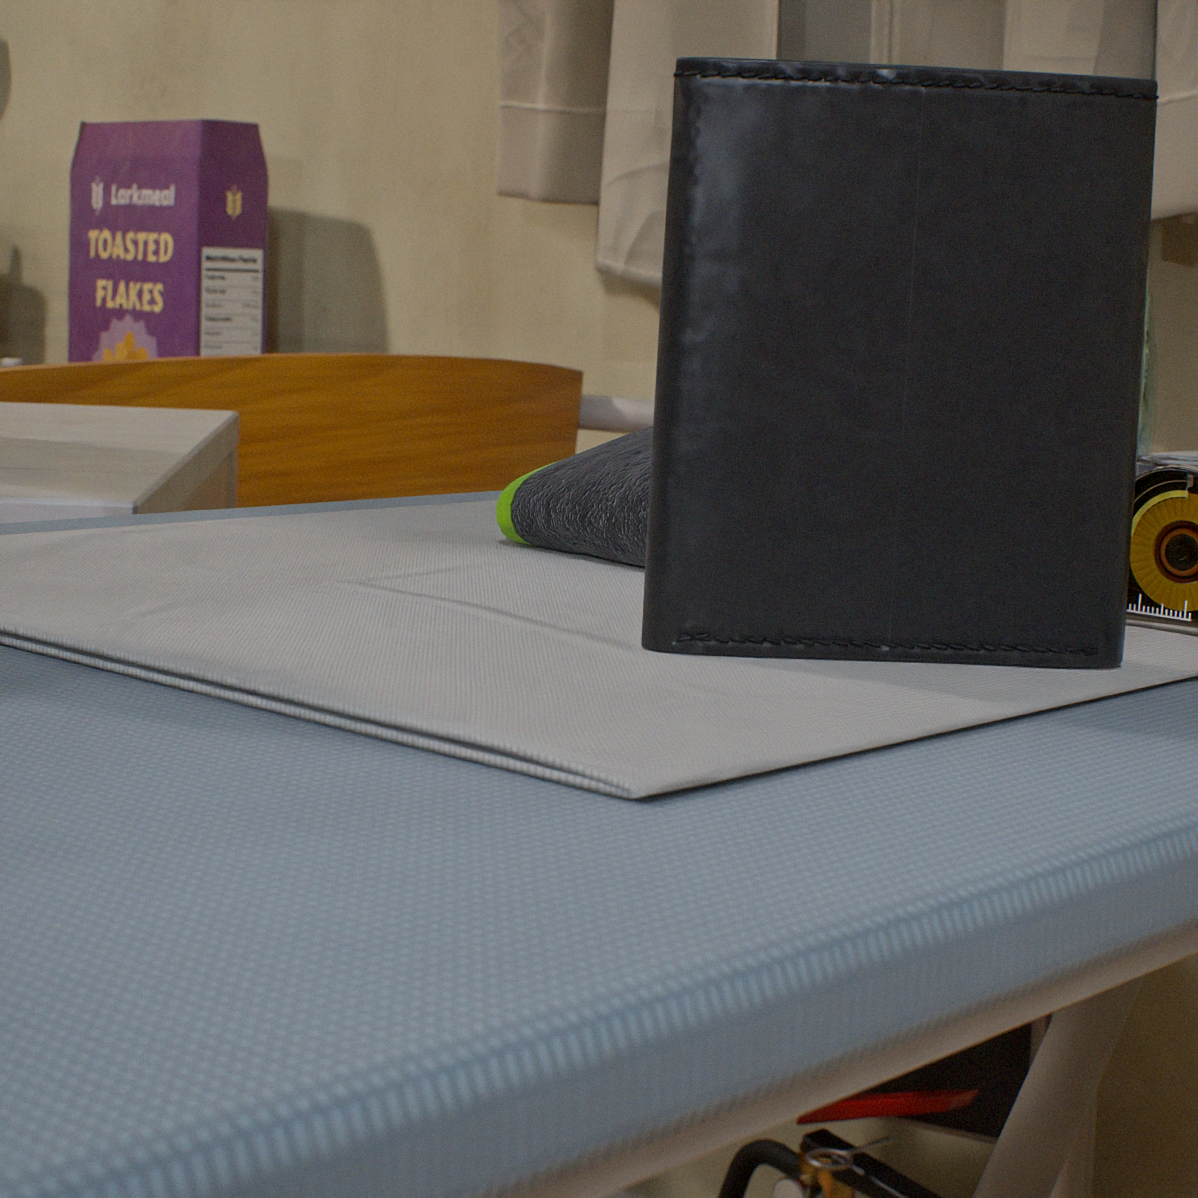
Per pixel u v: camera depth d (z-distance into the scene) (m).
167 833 0.288
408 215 1.803
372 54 1.816
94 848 0.280
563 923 0.257
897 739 0.359
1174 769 0.352
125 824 0.292
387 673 0.379
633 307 1.658
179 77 1.976
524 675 0.390
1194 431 1.374
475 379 1.260
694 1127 0.252
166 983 0.230
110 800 0.304
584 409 1.390
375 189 1.826
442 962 0.241
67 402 1.109
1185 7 1.249
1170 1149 1.423
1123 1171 1.446
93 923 0.249
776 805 0.317
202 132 1.752
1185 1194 1.418
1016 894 0.286
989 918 0.281
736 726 0.355
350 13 1.829
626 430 1.384
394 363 1.207
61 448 0.822
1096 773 0.347
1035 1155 0.735
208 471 0.895
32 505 0.667
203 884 0.266
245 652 0.392
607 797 0.318
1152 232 1.382
